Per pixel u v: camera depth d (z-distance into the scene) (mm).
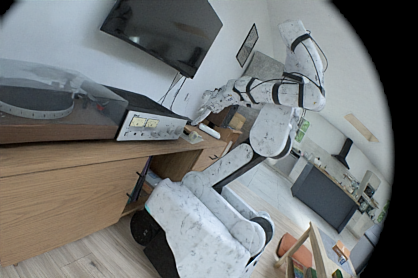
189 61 1338
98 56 866
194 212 795
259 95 695
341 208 3473
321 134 5440
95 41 792
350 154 4879
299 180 4223
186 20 1026
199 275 728
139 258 904
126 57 1014
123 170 674
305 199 3986
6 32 407
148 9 779
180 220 798
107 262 787
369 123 2610
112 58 944
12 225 360
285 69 712
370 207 4118
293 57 665
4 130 294
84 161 488
